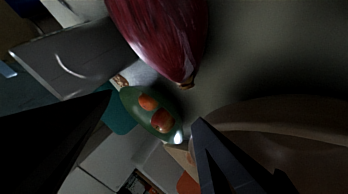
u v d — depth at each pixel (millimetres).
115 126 727
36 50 196
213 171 62
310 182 230
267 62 188
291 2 139
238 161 50
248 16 166
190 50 159
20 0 1397
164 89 377
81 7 340
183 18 133
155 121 381
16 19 1594
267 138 269
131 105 458
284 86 197
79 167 1408
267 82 206
